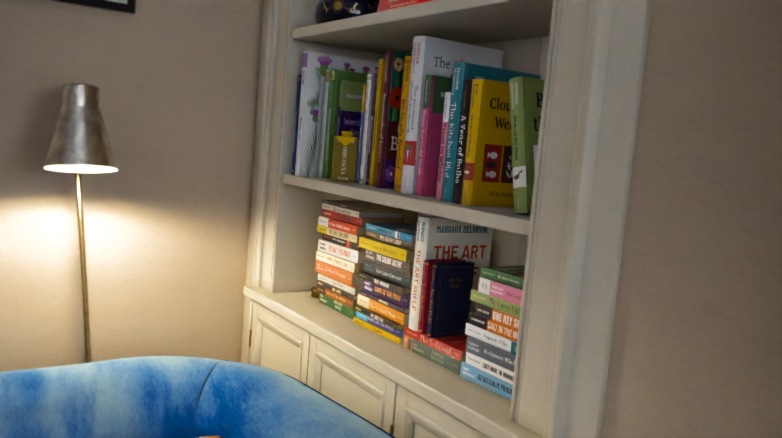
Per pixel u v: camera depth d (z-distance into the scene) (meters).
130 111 1.916
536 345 1.161
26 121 1.782
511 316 1.299
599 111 1.048
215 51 2.023
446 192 1.435
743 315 0.879
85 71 1.842
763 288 0.859
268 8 2.010
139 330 2.009
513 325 1.295
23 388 1.544
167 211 2.007
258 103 2.094
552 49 1.137
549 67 1.140
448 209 1.365
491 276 1.354
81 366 1.642
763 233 0.860
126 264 1.964
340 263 1.822
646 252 0.995
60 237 1.862
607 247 1.035
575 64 1.099
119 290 1.963
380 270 1.689
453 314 1.521
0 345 1.818
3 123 1.755
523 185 1.261
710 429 0.914
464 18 1.429
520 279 1.289
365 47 1.991
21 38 1.753
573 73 1.102
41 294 1.855
